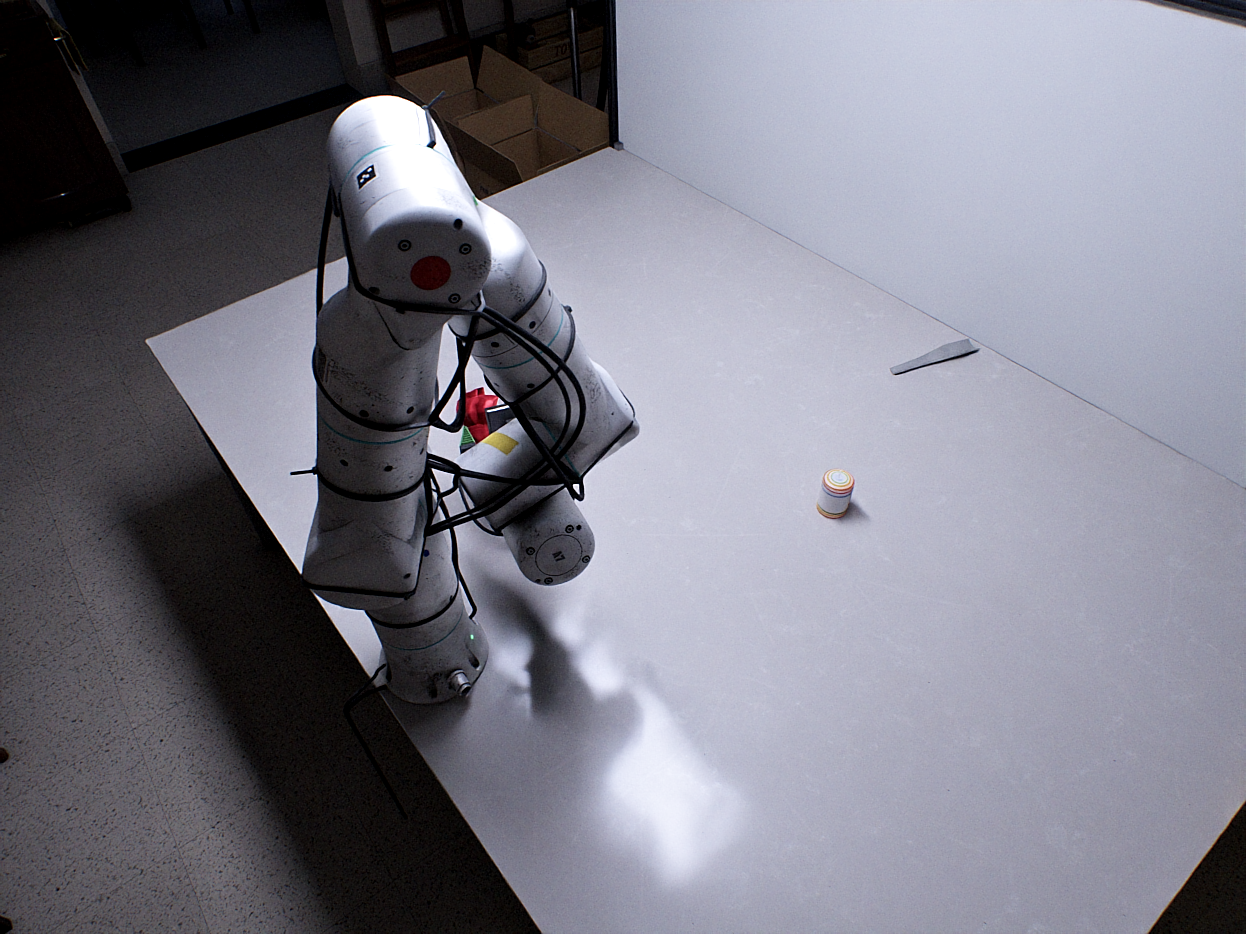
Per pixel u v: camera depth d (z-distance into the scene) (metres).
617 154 2.253
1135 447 1.448
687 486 1.431
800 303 1.768
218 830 1.763
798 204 1.861
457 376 0.700
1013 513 1.361
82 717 1.955
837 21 1.559
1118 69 1.225
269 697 1.971
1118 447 1.450
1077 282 1.434
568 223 2.024
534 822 1.057
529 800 1.076
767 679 1.178
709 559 1.324
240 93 4.361
